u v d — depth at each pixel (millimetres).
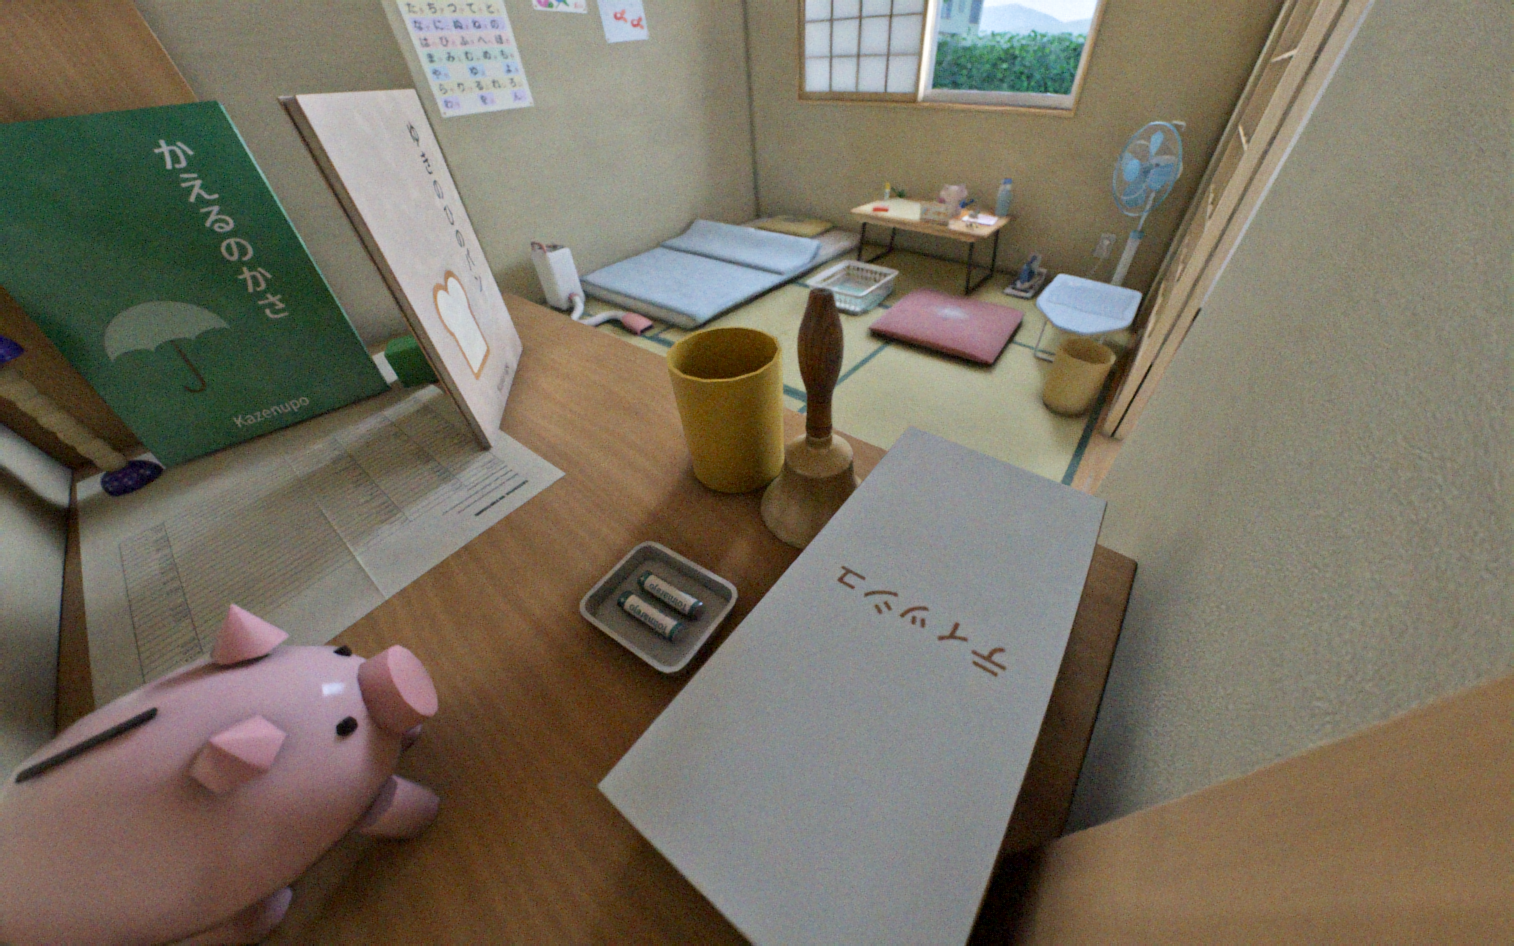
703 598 279
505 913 172
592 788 207
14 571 268
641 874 183
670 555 290
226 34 375
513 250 2344
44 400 318
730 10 2685
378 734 166
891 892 130
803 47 2697
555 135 2256
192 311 372
